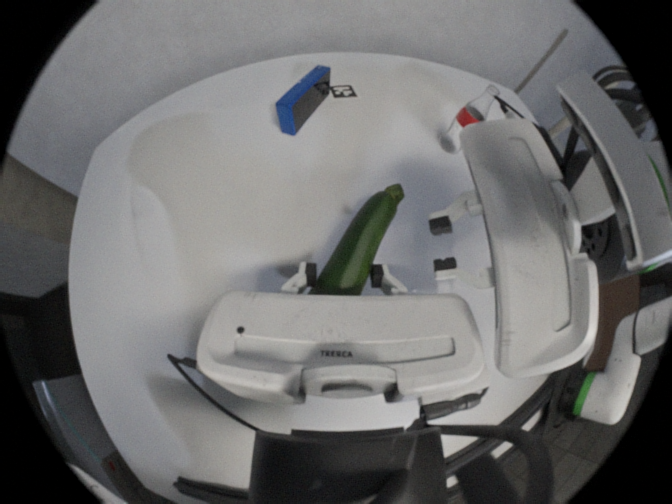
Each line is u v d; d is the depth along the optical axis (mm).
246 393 92
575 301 56
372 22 354
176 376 224
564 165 76
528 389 244
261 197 295
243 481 179
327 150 320
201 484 151
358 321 123
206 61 360
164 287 254
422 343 110
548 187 79
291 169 308
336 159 317
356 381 86
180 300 253
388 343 112
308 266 178
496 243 103
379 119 345
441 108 375
